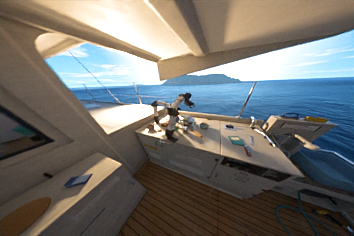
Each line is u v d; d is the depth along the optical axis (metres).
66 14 0.376
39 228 0.352
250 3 0.345
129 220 0.837
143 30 0.500
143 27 0.474
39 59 0.432
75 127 0.603
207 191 1.045
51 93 0.485
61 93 0.517
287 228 0.769
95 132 0.717
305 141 0.745
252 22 0.456
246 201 0.949
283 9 0.378
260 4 0.351
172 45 0.705
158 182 1.155
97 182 0.514
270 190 1.040
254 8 0.369
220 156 0.709
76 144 0.627
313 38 0.626
